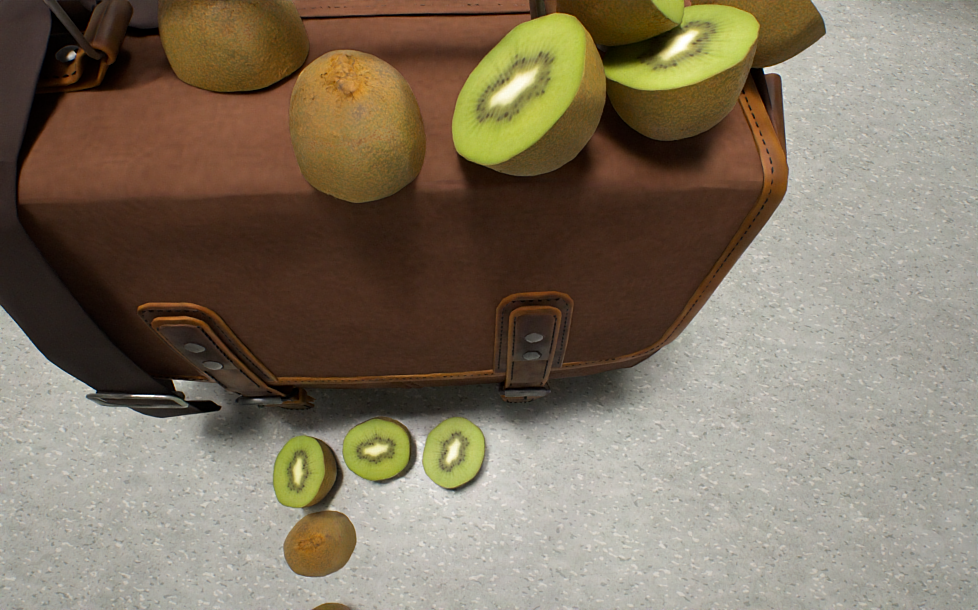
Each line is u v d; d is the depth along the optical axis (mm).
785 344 527
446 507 475
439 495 478
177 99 225
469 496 478
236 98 227
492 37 242
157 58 235
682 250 262
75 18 244
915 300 543
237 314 288
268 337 311
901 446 498
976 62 638
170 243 237
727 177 225
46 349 287
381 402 503
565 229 243
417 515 473
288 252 250
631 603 454
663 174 220
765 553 468
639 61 197
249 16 210
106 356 292
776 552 468
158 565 457
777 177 225
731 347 525
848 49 641
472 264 260
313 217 228
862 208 575
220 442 489
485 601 453
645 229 245
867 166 591
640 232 247
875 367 521
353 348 323
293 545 435
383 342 318
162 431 491
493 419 500
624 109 201
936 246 562
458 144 199
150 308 279
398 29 244
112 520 467
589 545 467
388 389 507
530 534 469
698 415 504
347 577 457
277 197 217
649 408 505
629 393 509
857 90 623
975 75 632
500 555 464
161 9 212
